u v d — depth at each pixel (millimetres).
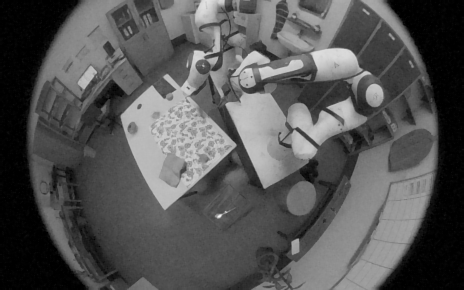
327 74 247
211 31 423
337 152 1484
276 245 1115
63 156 745
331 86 1015
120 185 1311
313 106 1465
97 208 1097
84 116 791
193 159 728
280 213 1259
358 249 297
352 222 599
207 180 1393
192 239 1147
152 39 1450
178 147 751
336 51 196
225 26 563
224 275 957
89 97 978
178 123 804
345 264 284
